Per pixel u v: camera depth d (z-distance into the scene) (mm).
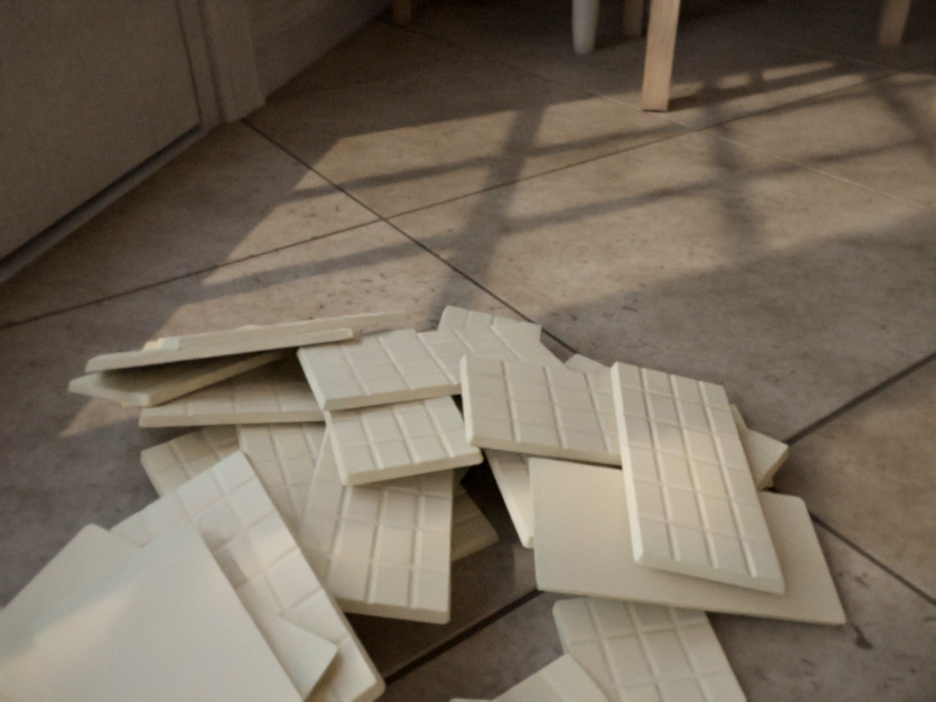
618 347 613
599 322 643
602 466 455
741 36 1443
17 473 504
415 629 403
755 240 761
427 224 800
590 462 457
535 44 1414
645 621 398
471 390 460
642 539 388
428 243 765
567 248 752
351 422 451
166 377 499
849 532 454
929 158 932
